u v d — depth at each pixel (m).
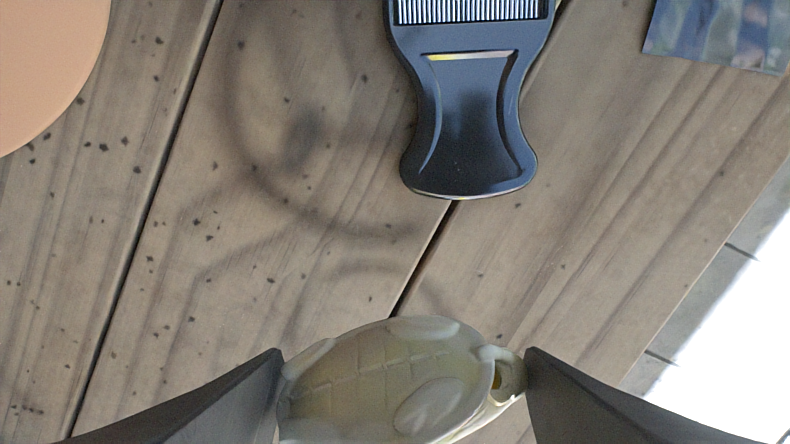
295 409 0.128
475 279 0.199
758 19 0.166
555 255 0.196
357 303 0.202
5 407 0.217
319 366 0.134
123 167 0.184
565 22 0.169
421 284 0.199
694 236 0.193
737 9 0.165
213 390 0.100
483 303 0.202
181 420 0.083
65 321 0.203
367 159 0.184
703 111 0.178
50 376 0.212
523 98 0.177
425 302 0.202
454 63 0.166
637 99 0.177
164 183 0.186
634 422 0.081
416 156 0.174
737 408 1.292
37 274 0.197
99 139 0.180
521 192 0.187
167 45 0.170
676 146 0.182
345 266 0.197
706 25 0.167
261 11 0.167
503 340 0.207
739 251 1.156
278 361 0.137
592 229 0.192
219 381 0.106
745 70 0.174
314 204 0.189
